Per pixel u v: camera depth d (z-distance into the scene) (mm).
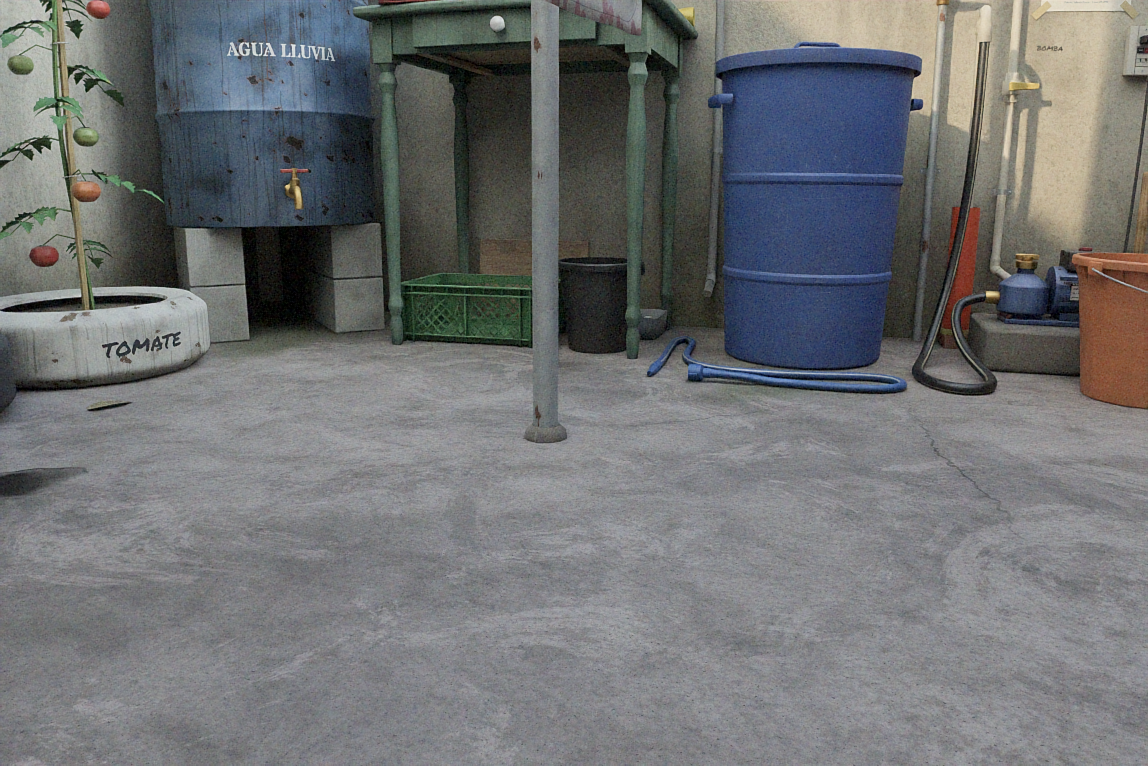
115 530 1016
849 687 706
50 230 2106
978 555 960
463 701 687
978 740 633
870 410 1587
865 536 1015
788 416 1544
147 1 2139
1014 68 2098
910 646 769
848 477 1222
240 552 962
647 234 2489
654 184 2453
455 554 964
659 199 2458
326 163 2198
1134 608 831
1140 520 1056
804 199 1834
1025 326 1932
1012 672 723
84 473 1217
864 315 1917
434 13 1969
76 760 602
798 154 1815
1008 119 2127
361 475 1222
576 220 2539
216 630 791
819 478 1217
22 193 2018
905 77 1818
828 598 862
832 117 1779
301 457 1300
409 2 1968
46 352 1666
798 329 1909
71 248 1967
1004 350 1905
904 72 1810
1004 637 781
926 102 2207
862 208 1839
